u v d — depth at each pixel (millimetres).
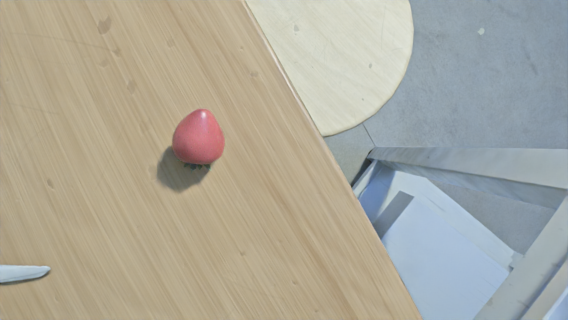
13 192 175
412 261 671
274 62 168
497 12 886
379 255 171
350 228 170
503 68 893
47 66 172
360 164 915
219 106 170
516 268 217
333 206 170
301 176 170
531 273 203
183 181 172
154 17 169
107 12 170
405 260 671
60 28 171
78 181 174
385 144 911
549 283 183
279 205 171
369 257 171
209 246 173
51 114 173
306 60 466
